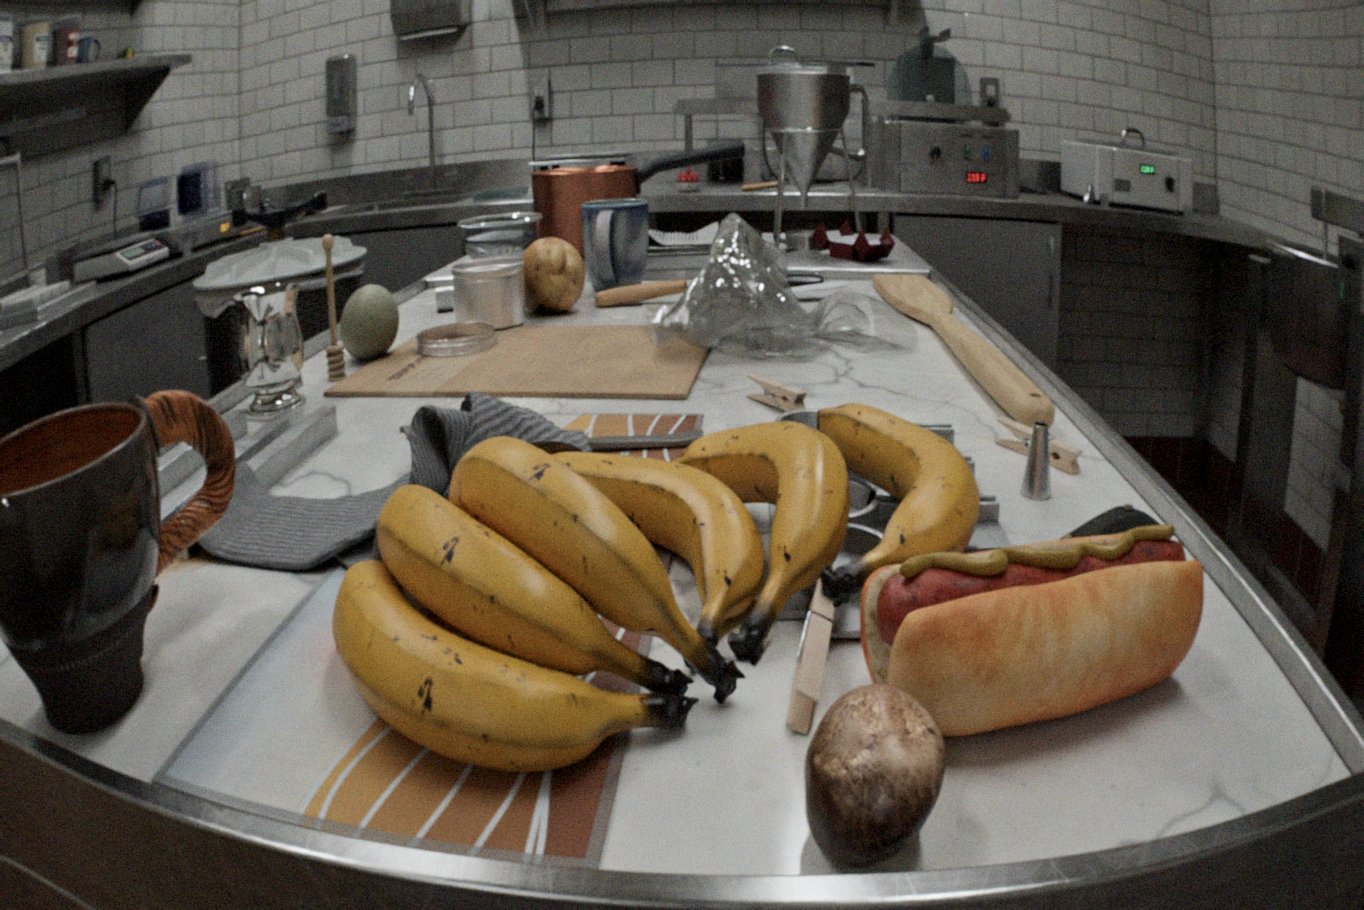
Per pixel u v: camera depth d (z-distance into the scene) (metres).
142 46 2.389
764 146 2.974
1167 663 0.300
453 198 3.029
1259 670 0.314
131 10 2.262
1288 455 2.044
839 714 0.263
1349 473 1.480
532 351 0.843
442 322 1.019
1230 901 0.218
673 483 0.437
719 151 1.418
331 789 0.281
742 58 3.008
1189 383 3.125
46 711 0.286
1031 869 0.225
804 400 0.690
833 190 2.589
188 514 0.364
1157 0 2.783
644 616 0.315
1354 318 1.435
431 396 0.729
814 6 2.943
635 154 3.070
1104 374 3.153
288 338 0.689
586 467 0.462
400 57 3.086
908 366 0.778
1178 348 3.097
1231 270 2.854
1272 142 2.395
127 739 0.293
